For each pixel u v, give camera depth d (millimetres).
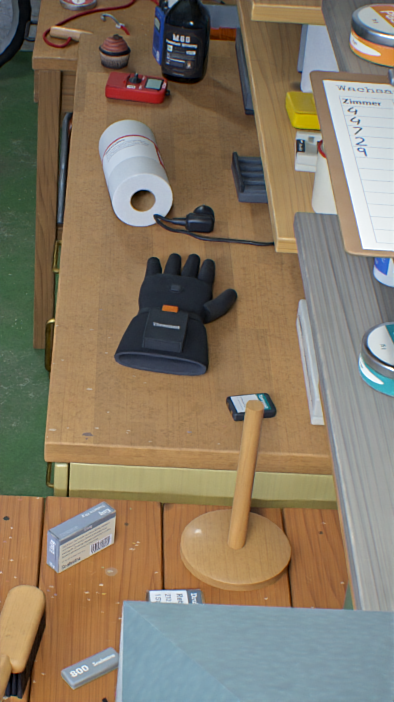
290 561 1821
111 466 1956
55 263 2618
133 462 1949
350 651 593
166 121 2717
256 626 620
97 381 2047
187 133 2679
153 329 2060
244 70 2797
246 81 2755
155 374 2065
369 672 571
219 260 2319
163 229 2392
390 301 1463
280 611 640
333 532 1867
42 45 3235
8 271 3962
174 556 1823
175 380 2055
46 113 3273
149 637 612
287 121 2014
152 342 2045
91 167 2558
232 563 1792
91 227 2389
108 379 2051
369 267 1514
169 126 2700
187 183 2522
